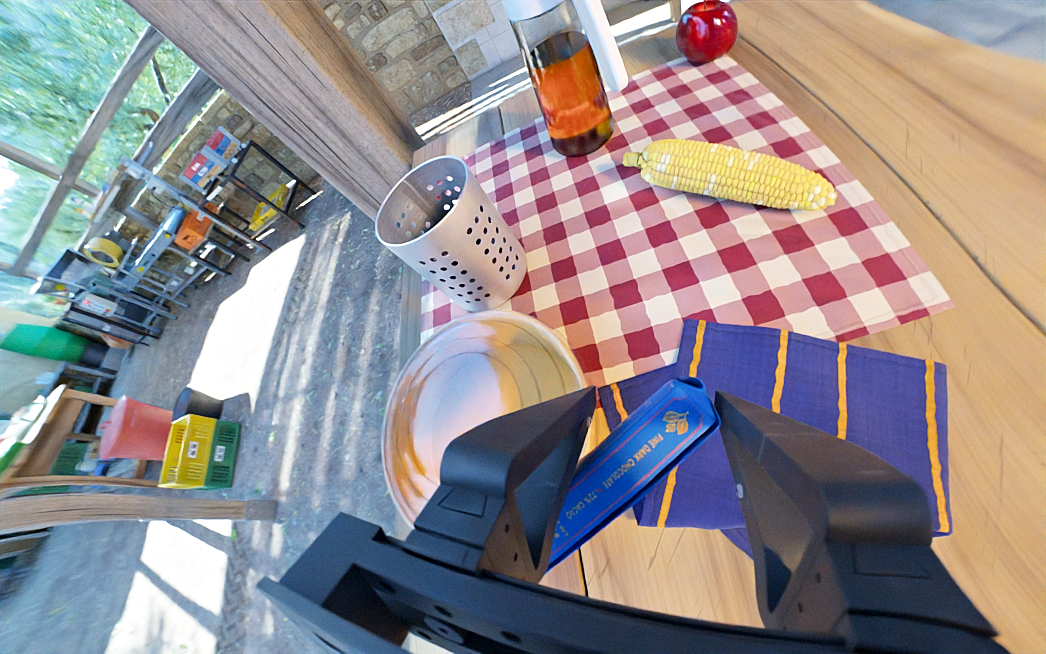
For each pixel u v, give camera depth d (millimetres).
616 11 2048
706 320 262
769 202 259
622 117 397
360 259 1979
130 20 5291
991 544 139
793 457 64
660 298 286
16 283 24162
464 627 58
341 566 63
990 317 175
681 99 371
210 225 2589
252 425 1813
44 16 3680
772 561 73
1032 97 211
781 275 251
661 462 112
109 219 2474
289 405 1723
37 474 1497
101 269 2561
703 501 207
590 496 116
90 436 2611
